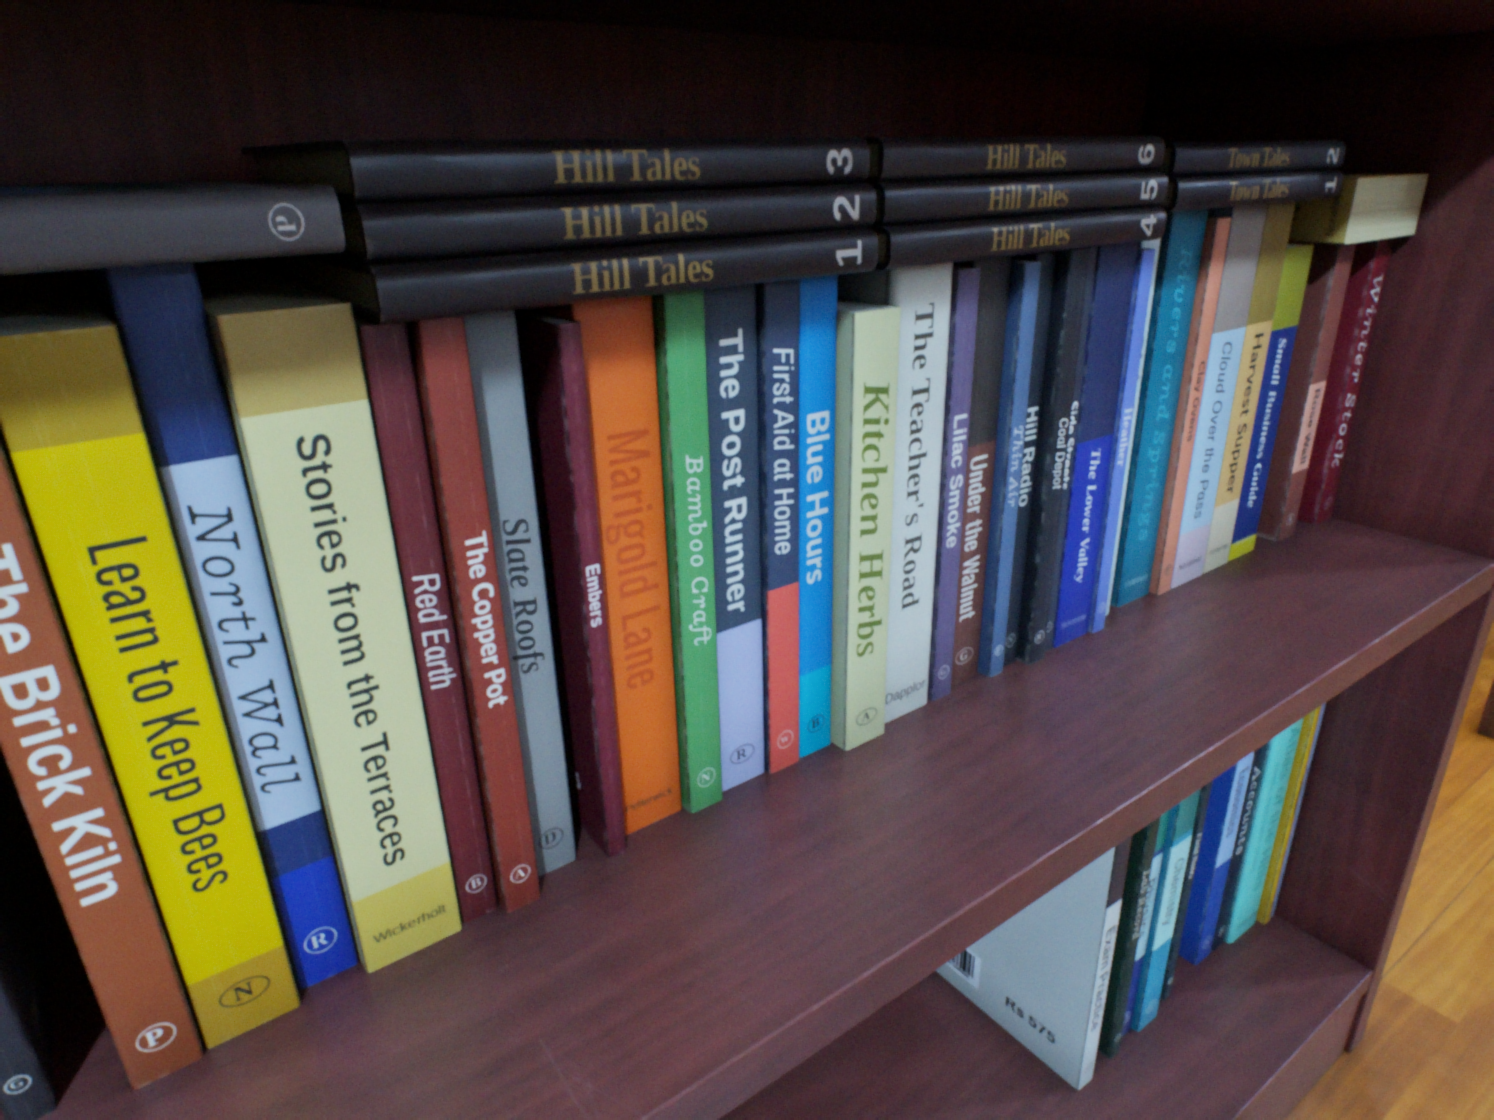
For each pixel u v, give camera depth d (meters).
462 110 0.468
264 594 0.285
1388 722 0.743
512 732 0.341
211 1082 0.299
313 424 0.272
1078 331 0.469
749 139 0.329
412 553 0.304
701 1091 0.298
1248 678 0.516
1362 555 0.668
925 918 0.358
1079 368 0.486
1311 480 0.719
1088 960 0.662
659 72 0.522
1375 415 0.697
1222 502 0.630
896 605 0.459
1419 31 0.589
